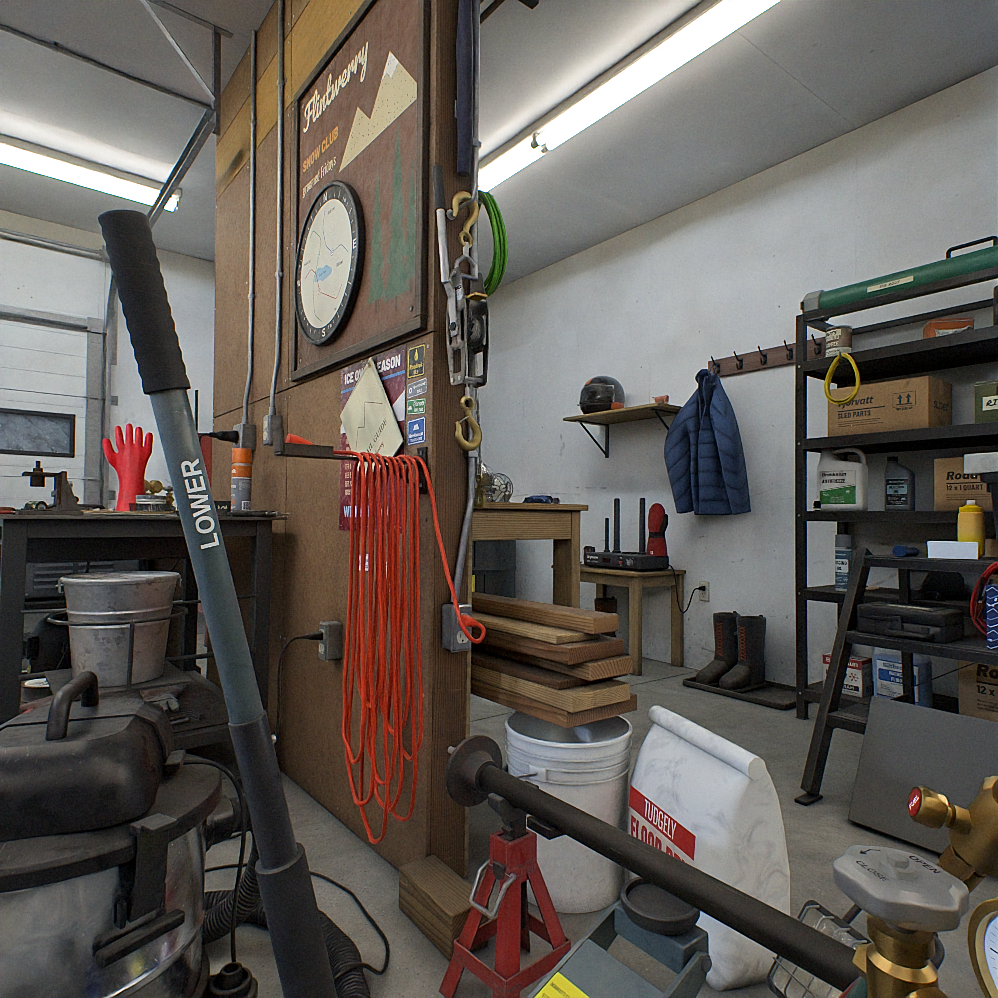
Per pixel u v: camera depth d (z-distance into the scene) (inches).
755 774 48.63
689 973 34.86
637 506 164.20
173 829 36.60
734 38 102.58
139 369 21.97
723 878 47.84
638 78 105.31
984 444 107.86
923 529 114.90
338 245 75.15
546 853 57.41
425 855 59.57
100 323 174.04
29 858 32.77
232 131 111.56
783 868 49.46
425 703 60.24
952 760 70.59
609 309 173.33
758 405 139.42
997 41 104.00
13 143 132.56
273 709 90.47
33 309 165.64
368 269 70.63
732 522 143.46
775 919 32.20
